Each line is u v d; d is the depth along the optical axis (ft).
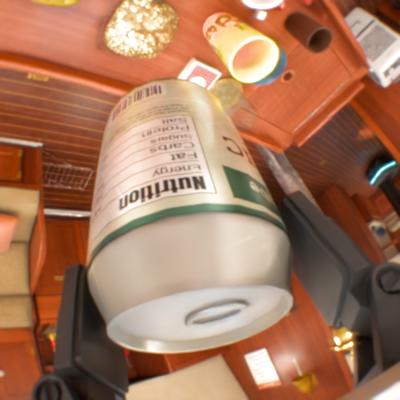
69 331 0.206
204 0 1.190
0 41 0.919
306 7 1.372
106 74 1.384
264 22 1.417
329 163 9.259
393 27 3.884
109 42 1.155
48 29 1.007
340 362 4.422
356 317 0.205
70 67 1.247
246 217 0.218
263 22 1.415
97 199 0.275
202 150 0.265
